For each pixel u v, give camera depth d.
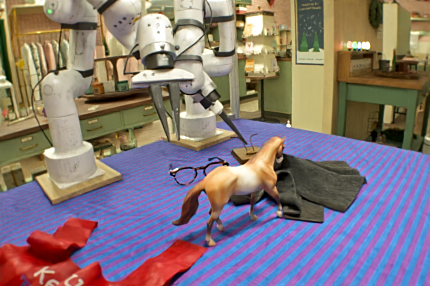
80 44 0.707
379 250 0.418
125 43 0.633
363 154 0.808
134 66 4.101
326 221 0.512
